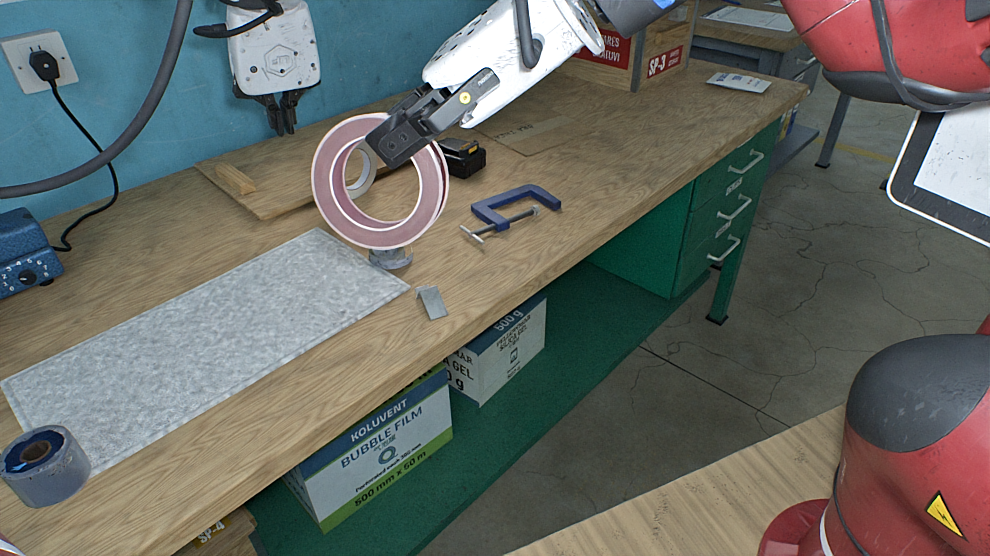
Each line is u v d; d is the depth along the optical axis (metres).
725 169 1.469
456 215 1.082
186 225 1.070
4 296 0.888
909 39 0.279
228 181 1.137
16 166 1.049
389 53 1.546
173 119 1.217
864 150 3.215
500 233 1.032
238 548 1.097
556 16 0.351
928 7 0.271
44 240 0.903
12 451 0.609
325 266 0.952
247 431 0.697
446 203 1.118
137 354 0.797
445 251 0.990
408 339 0.820
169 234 1.046
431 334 0.828
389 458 1.359
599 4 0.349
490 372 1.568
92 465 0.654
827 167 3.051
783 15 2.010
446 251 0.990
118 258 0.989
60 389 0.747
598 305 1.931
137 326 0.843
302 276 0.932
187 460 0.665
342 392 0.744
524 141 1.325
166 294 0.908
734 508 0.657
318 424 0.706
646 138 1.339
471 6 1.685
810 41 0.336
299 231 1.047
